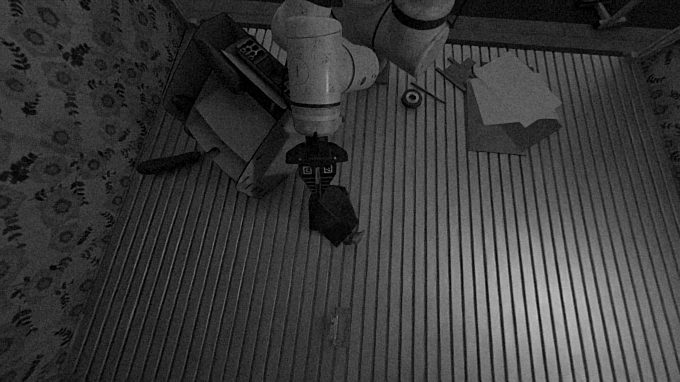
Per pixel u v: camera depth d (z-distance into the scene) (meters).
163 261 0.747
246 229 0.765
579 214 0.786
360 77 0.500
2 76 0.500
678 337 0.689
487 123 0.868
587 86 0.933
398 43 0.667
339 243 0.743
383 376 0.657
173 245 0.750
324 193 0.564
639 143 0.858
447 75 0.929
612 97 0.911
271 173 0.706
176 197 0.793
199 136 0.647
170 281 0.722
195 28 0.989
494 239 0.771
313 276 0.727
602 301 0.714
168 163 0.781
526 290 0.721
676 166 0.820
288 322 0.692
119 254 0.742
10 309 0.545
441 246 0.754
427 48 0.646
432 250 0.751
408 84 0.923
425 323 0.705
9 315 0.544
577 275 0.733
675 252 0.754
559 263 0.743
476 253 0.749
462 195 0.801
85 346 0.682
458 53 0.965
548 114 0.879
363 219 0.777
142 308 0.700
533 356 0.673
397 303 0.708
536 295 0.722
